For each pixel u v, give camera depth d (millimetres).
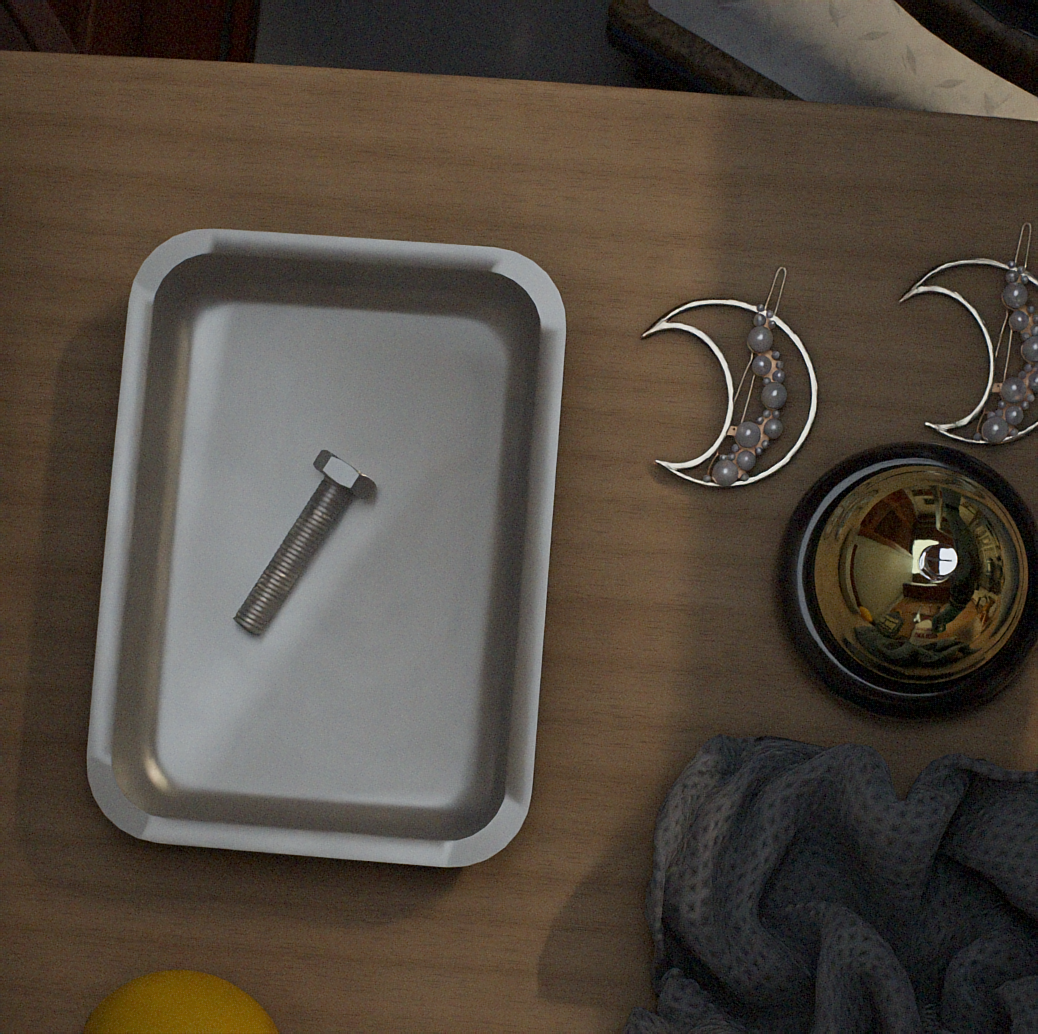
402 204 806
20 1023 777
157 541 788
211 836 758
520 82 811
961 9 1200
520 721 761
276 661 786
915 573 732
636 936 778
